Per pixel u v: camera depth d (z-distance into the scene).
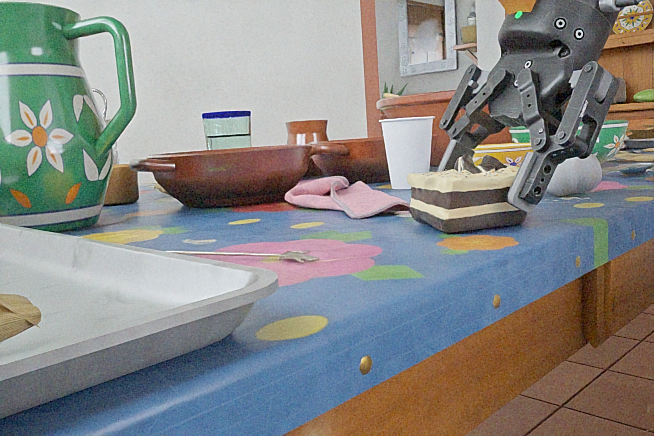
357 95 2.099
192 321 0.205
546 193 0.620
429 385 0.373
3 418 0.175
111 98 1.463
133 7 1.492
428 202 0.441
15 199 0.532
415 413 0.364
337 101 2.029
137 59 1.506
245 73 1.748
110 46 1.454
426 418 0.372
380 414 0.339
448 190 0.411
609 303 0.534
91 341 0.172
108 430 0.171
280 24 1.833
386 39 3.948
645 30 2.695
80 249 0.356
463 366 0.401
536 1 0.426
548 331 0.493
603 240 0.438
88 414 0.174
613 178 0.723
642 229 0.500
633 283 0.575
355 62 2.083
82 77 0.575
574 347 0.534
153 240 0.483
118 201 0.788
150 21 1.526
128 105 0.549
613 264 0.534
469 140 0.492
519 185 0.409
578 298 0.535
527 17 0.427
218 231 0.508
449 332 0.297
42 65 0.538
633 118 2.576
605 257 0.443
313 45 1.936
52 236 0.387
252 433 0.209
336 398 0.240
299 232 0.475
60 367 0.174
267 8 1.794
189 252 0.391
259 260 0.377
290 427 0.222
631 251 0.567
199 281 0.267
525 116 0.420
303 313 0.259
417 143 0.733
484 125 0.482
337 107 2.030
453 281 0.298
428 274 0.313
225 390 0.200
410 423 0.360
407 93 3.893
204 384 0.195
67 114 0.545
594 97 0.391
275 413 0.217
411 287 0.289
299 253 0.374
